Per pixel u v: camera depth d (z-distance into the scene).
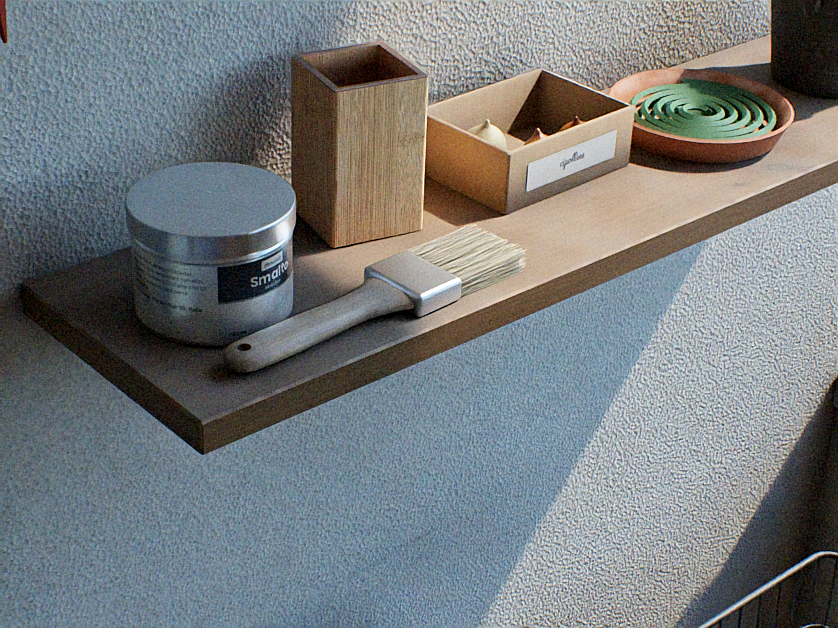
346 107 0.999
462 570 1.428
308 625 1.317
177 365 0.920
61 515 1.094
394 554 1.354
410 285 0.977
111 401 1.083
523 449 1.415
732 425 1.636
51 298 0.979
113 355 0.928
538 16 1.205
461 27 1.157
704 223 1.110
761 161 1.181
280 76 1.066
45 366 1.034
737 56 1.357
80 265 1.014
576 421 1.451
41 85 0.949
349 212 1.037
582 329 1.401
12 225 0.975
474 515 1.407
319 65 1.047
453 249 1.019
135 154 1.014
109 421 1.089
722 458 1.649
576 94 1.178
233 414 0.886
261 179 0.962
